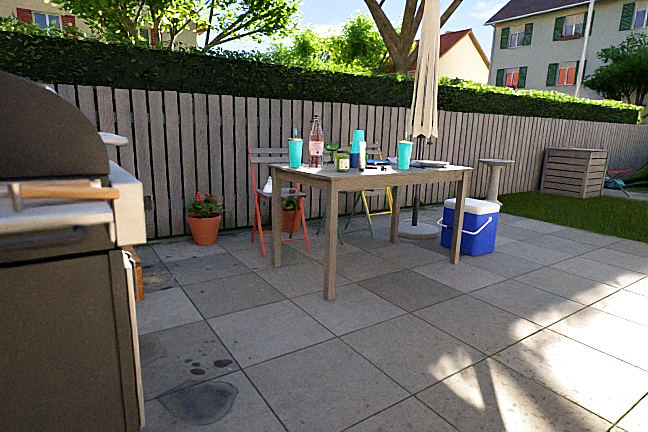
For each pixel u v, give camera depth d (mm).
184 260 2902
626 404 1487
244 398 1461
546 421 1389
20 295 857
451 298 2391
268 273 2698
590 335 1992
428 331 1987
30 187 668
